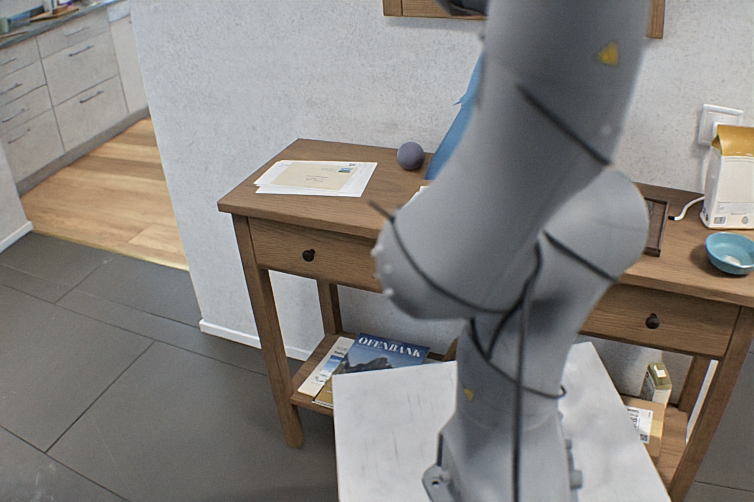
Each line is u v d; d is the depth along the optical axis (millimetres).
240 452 1732
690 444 1148
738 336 976
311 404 1611
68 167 3633
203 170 1789
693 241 1056
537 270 474
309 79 1479
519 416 452
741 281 945
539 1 342
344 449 780
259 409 1874
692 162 1194
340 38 1385
